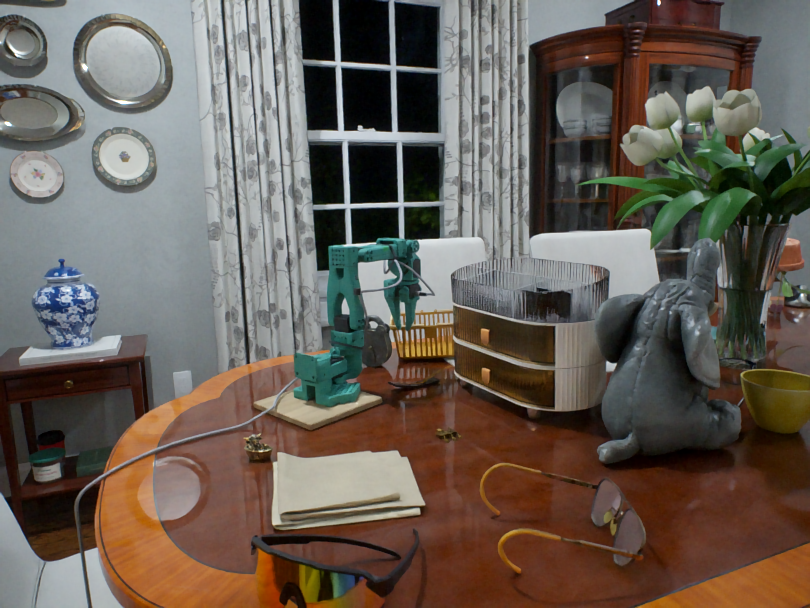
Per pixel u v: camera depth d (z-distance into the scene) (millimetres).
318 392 923
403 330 1170
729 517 596
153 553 559
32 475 2022
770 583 495
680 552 540
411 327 1164
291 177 2275
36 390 1830
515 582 504
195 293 2329
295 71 2203
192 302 2330
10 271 2074
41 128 2034
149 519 620
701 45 2553
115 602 887
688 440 715
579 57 2532
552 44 2594
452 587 500
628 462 724
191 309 2333
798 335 1335
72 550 1852
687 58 2536
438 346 1289
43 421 2191
